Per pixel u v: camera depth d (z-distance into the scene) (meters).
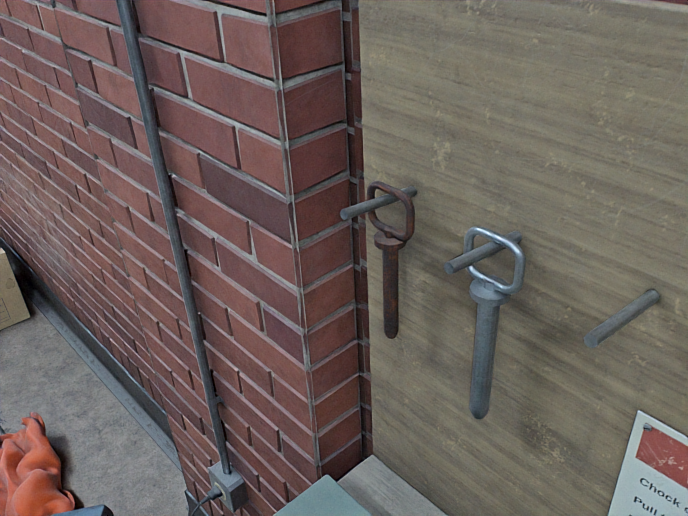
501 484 0.729
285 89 0.709
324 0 0.700
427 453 0.820
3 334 2.552
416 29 0.555
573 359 0.574
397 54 0.583
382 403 0.852
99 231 1.756
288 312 0.893
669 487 0.549
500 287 0.555
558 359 0.588
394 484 0.883
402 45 0.574
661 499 0.561
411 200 0.648
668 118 0.427
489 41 0.506
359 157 0.806
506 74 0.506
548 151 0.506
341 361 0.968
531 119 0.506
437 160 0.599
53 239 2.191
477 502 0.780
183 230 1.052
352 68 0.751
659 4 0.407
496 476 0.730
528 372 0.624
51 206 2.029
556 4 0.453
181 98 0.883
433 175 0.611
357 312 0.969
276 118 0.725
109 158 1.174
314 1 0.687
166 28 0.827
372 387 0.855
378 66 0.607
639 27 0.418
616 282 0.509
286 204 0.781
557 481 0.656
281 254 0.843
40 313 2.652
